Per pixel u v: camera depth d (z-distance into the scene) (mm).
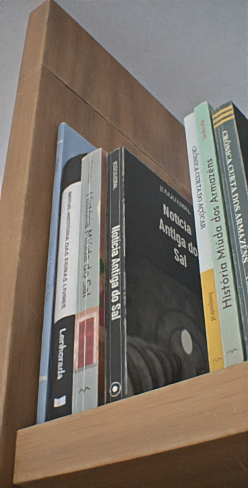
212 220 364
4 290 437
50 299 441
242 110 795
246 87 763
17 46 707
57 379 394
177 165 743
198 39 702
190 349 432
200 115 418
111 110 658
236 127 393
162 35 697
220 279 339
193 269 485
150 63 731
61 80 597
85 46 669
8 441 369
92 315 394
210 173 384
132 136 675
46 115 550
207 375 302
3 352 403
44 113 548
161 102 783
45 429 360
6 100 776
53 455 345
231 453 304
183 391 307
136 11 670
